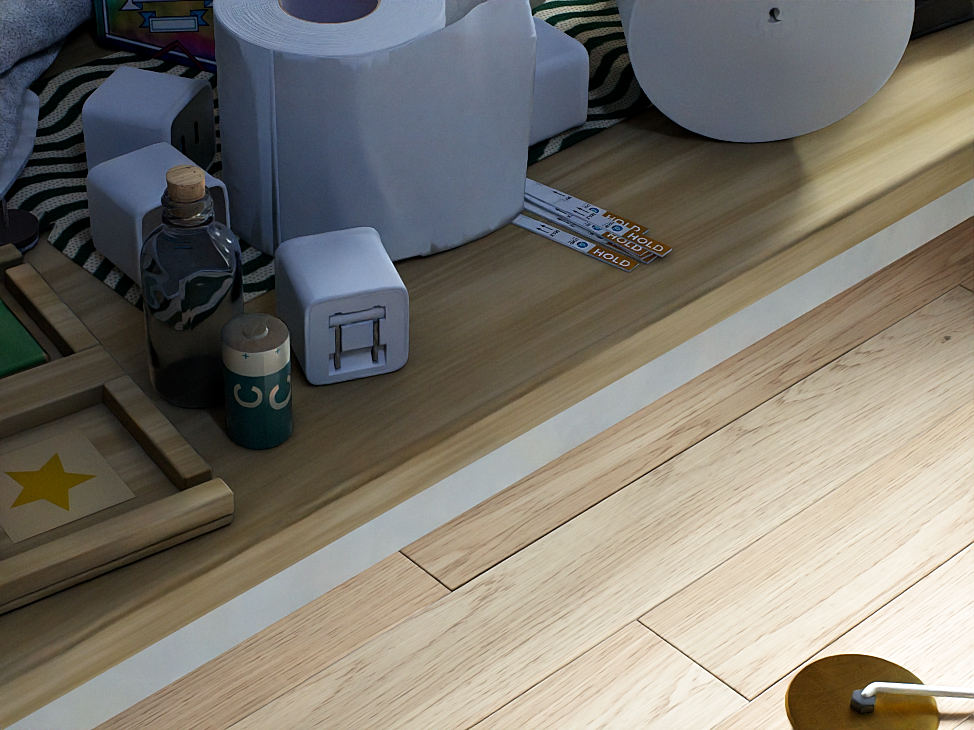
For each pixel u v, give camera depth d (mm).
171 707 1804
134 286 981
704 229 1028
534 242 1017
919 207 1089
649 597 1919
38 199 1034
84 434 891
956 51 1167
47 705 884
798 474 2055
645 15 1040
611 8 1193
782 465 2065
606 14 1188
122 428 894
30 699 807
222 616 935
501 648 1866
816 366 2187
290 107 949
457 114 977
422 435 904
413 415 914
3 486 864
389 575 1934
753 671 1850
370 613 1896
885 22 1053
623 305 979
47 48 1134
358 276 914
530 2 1138
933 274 2317
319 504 873
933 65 1154
